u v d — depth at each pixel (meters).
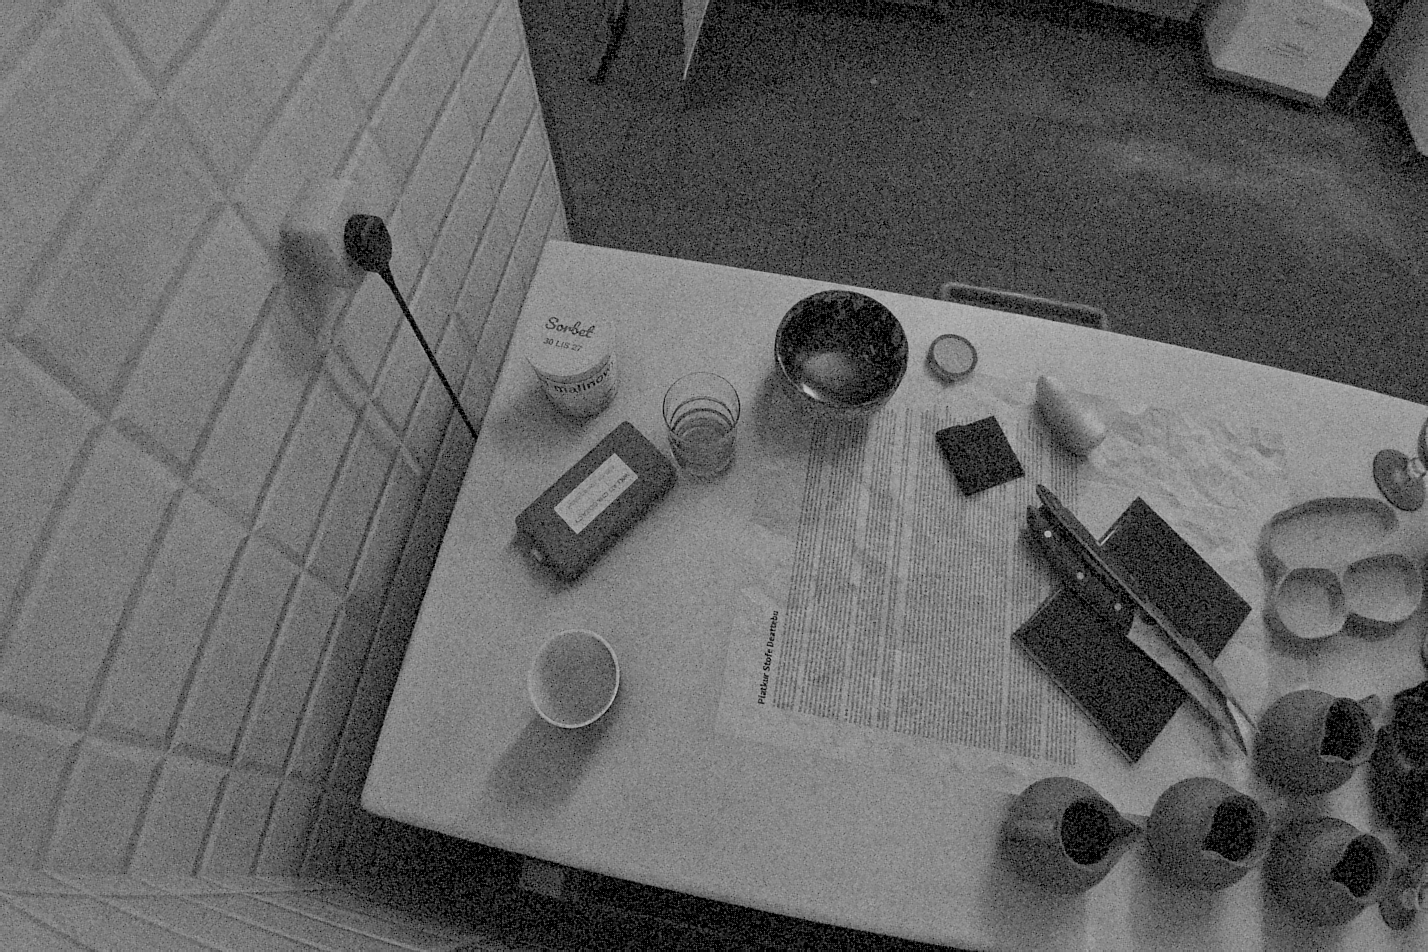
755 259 2.063
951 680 0.755
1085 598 0.768
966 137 2.247
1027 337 0.917
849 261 2.057
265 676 0.728
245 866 0.726
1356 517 0.813
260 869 0.753
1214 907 0.664
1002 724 0.738
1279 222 2.127
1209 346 1.944
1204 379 0.893
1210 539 0.810
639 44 2.130
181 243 0.534
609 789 0.719
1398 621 0.742
